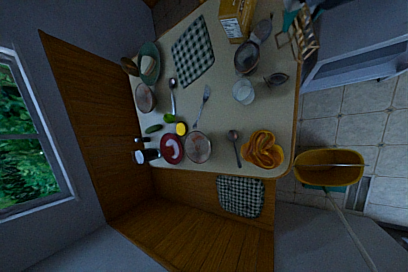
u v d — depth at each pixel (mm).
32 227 713
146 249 727
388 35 339
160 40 527
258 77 377
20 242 681
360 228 781
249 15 325
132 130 1187
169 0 1205
